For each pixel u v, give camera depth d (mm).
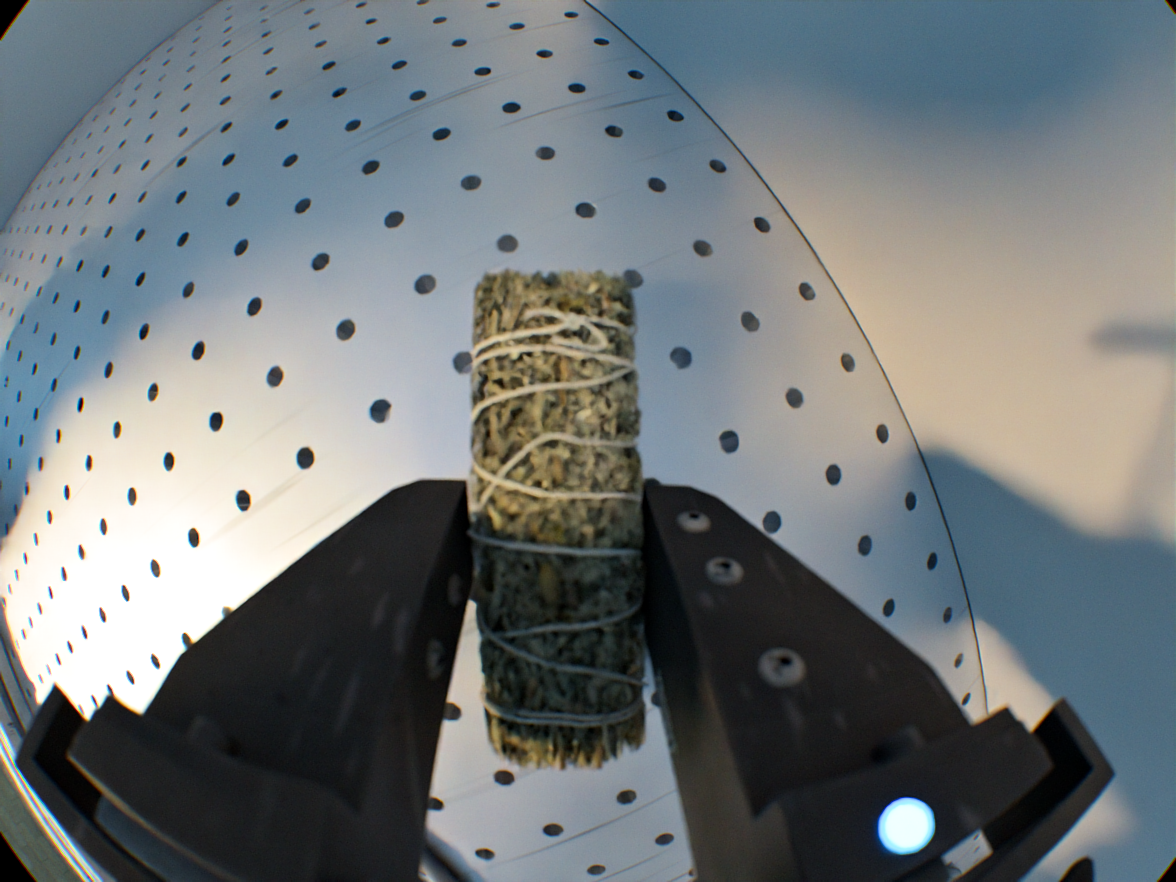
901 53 59
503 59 127
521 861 96
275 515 101
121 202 99
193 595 93
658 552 80
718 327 123
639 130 128
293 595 54
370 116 117
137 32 76
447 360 112
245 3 118
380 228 114
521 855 96
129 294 98
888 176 88
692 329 122
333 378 107
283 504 102
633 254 122
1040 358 71
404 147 117
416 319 112
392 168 116
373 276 112
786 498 120
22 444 78
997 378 87
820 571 119
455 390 111
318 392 106
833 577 119
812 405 124
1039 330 68
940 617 123
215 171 107
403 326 111
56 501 82
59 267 89
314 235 111
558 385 80
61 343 88
